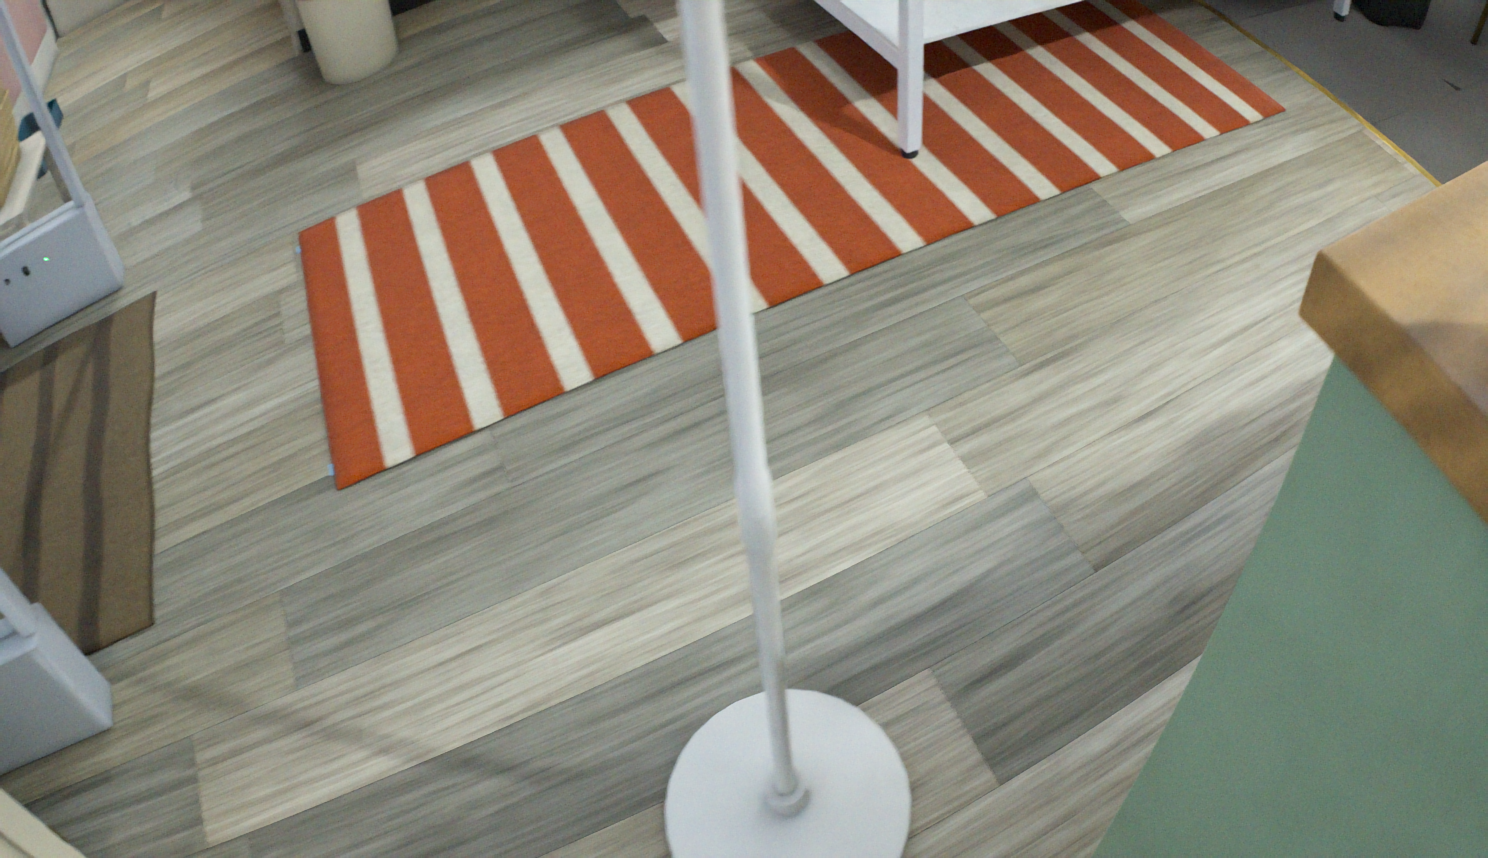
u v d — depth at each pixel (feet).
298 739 4.200
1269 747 1.638
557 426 5.263
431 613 4.592
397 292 6.081
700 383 5.362
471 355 5.646
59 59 10.110
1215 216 5.914
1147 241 5.799
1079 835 3.650
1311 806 1.545
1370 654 1.313
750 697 4.133
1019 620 4.299
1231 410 4.914
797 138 6.701
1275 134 6.475
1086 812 3.707
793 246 5.968
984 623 4.310
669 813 3.833
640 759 4.059
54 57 10.045
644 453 5.094
